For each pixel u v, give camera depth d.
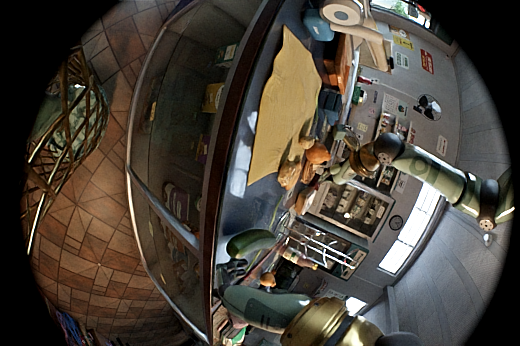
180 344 1.908
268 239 0.316
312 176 0.632
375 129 1.655
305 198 0.577
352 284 2.241
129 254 0.819
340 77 0.330
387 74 1.263
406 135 1.341
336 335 0.063
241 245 0.241
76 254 0.368
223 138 0.184
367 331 0.058
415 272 1.421
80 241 0.411
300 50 0.188
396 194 1.681
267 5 0.097
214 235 0.236
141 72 0.383
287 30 0.135
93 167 0.446
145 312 1.028
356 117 1.751
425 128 1.203
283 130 0.270
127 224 0.767
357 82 1.550
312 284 2.658
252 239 0.269
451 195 0.099
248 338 2.984
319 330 0.066
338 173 0.312
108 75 0.276
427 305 0.771
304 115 0.329
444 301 0.520
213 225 0.228
